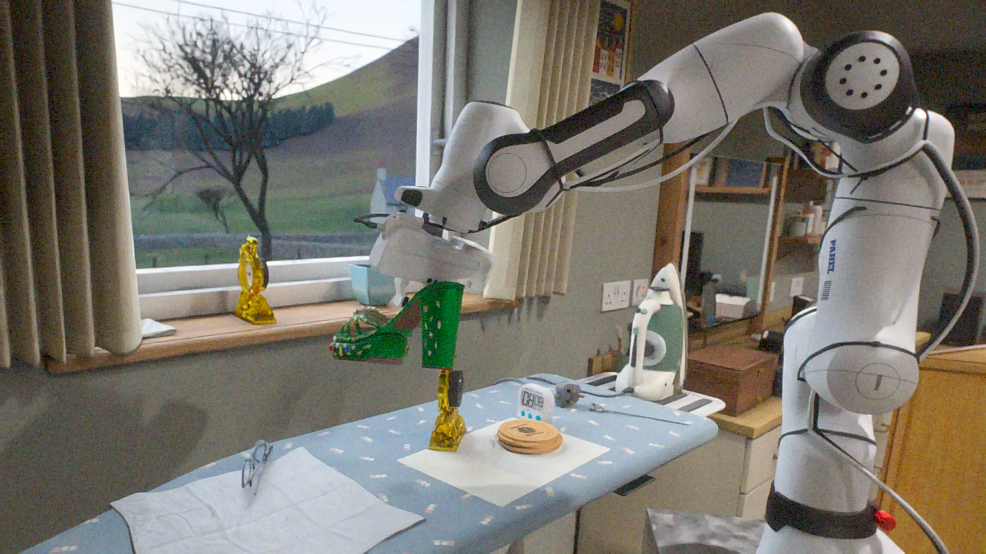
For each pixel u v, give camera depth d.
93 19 0.863
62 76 0.862
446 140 1.636
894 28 3.072
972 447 1.926
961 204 0.723
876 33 0.684
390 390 1.464
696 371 1.752
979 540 1.966
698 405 1.382
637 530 1.923
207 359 1.156
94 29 0.865
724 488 1.707
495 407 1.285
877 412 0.735
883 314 0.740
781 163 2.562
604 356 2.004
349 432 1.129
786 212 2.850
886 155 0.741
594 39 1.541
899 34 3.177
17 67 0.859
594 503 2.028
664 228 2.091
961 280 3.615
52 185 0.868
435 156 1.699
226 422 1.203
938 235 3.666
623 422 1.223
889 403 0.723
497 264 1.565
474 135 0.896
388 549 0.767
